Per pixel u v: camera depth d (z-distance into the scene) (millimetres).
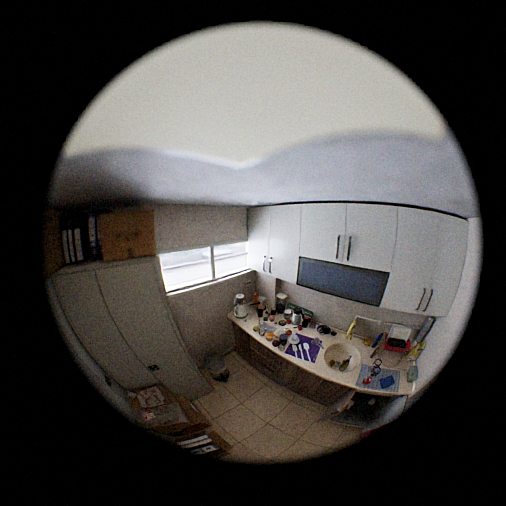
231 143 259
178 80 52
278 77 75
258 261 1674
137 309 517
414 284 510
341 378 592
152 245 591
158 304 633
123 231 450
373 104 69
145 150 204
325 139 213
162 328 637
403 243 593
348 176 429
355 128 147
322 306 1377
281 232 1380
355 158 278
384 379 345
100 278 338
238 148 286
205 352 1373
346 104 97
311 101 114
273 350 1066
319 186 643
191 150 263
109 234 383
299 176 524
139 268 547
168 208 990
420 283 467
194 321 1269
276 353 1040
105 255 368
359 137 180
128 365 330
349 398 366
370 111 87
